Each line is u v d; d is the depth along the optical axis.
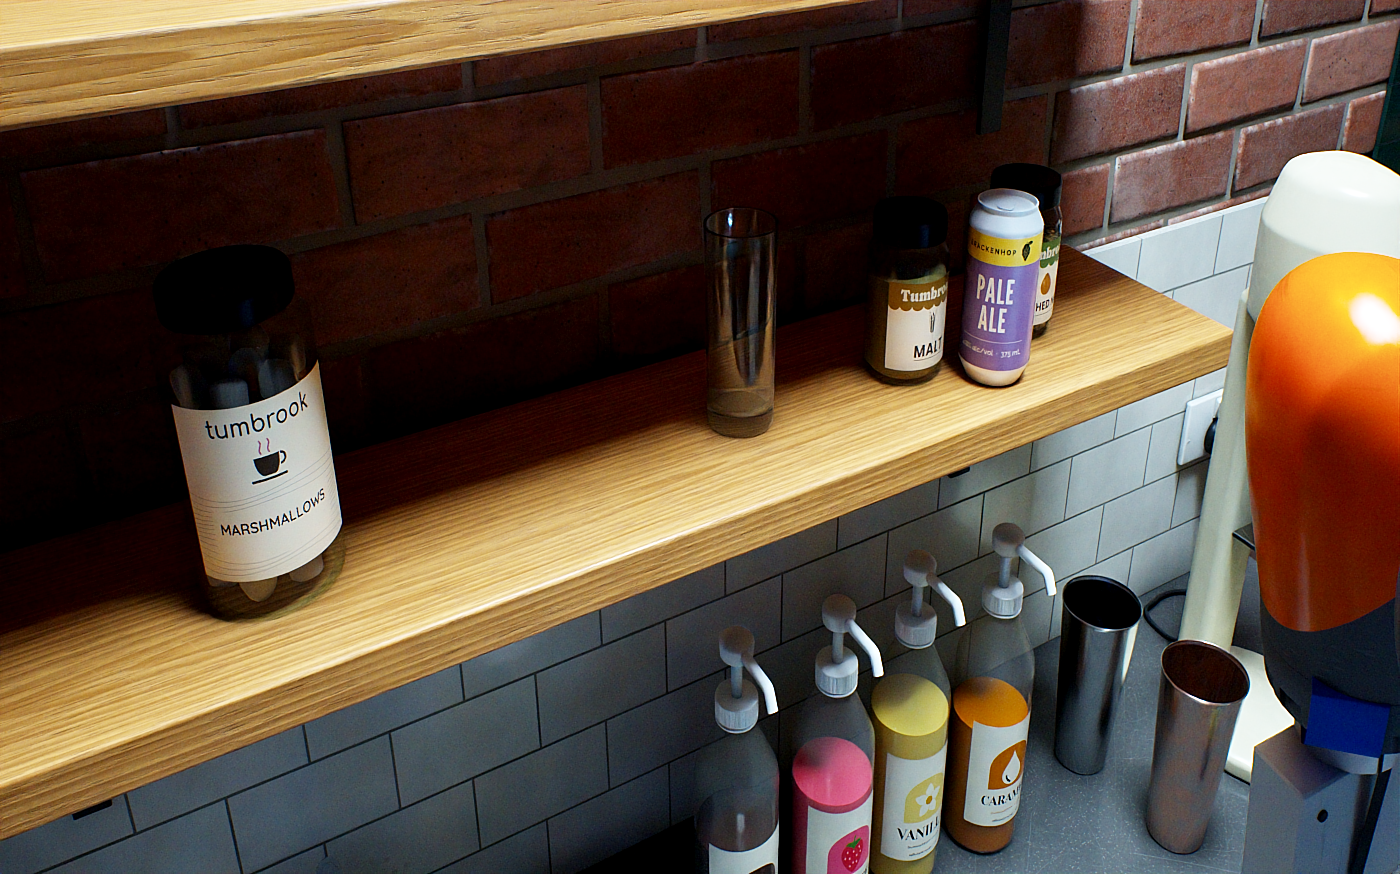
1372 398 0.492
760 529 0.864
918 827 1.161
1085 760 1.311
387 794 1.061
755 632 1.233
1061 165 1.256
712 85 1.003
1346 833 0.631
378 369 0.935
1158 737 1.203
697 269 1.058
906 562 1.087
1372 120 1.515
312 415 0.736
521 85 0.919
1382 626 0.533
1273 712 1.360
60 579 0.793
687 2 0.691
